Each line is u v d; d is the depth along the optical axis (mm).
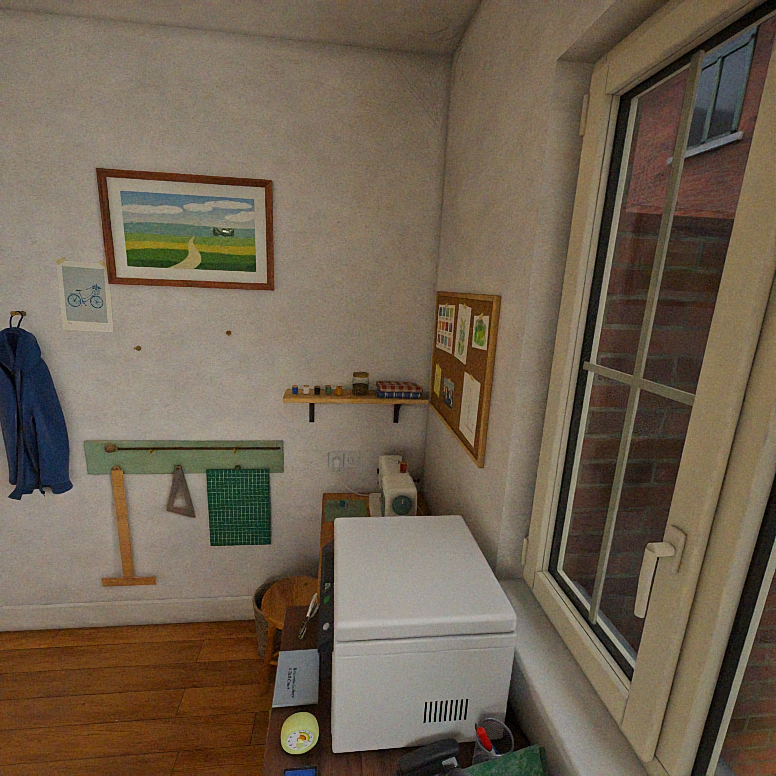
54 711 1796
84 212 1783
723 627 629
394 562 1098
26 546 2104
